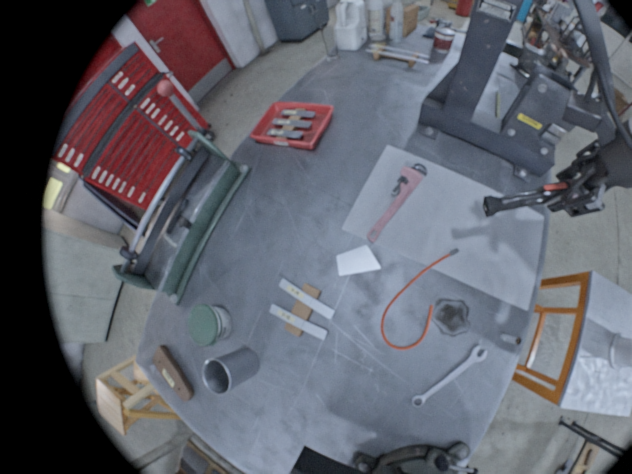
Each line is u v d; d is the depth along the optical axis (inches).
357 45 30.39
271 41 93.15
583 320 16.25
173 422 37.89
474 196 21.29
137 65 28.37
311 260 19.87
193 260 19.71
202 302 18.74
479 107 25.75
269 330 17.92
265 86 78.83
